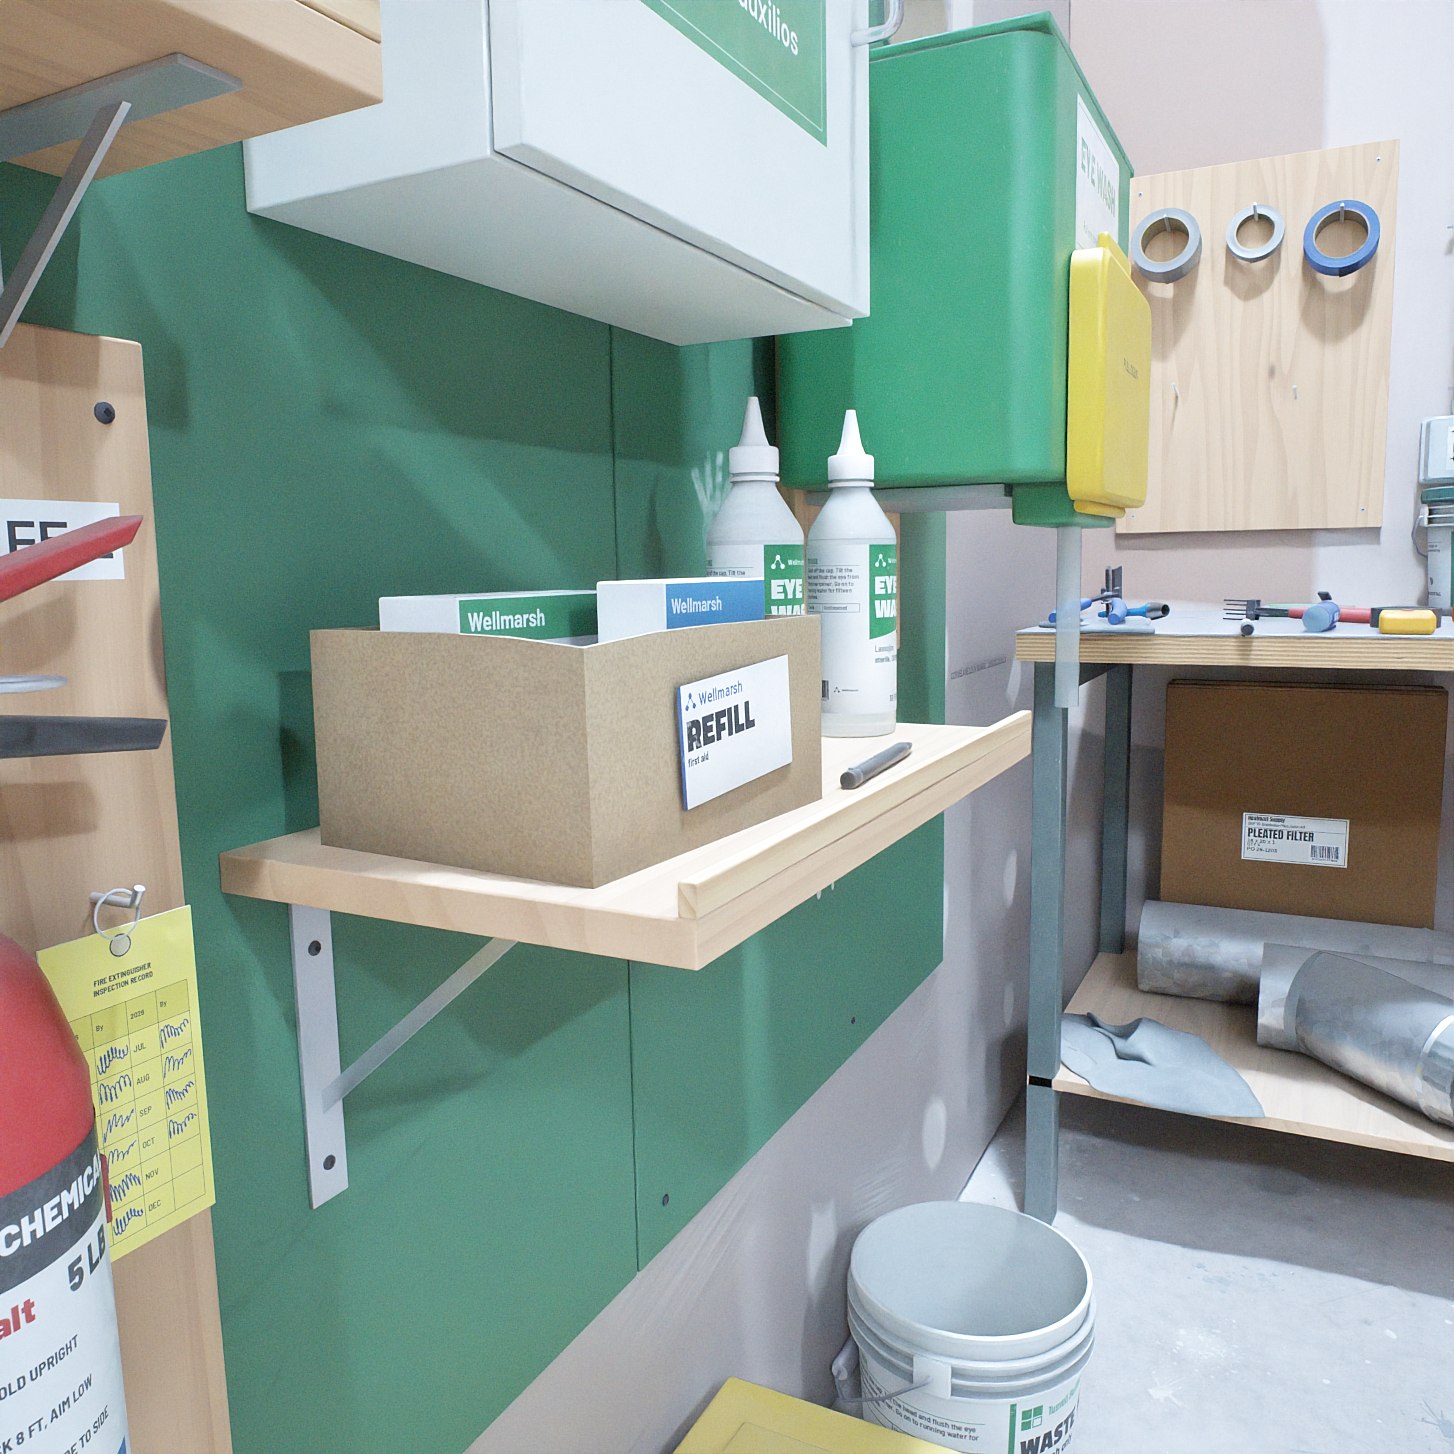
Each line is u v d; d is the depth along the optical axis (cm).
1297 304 195.7
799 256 69.1
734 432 97.0
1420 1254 159.5
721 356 94.4
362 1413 63.2
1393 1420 128.7
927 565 144.2
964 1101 175.9
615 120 51.3
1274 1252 160.9
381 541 61.7
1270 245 193.7
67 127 39.4
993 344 88.3
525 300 71.6
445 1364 69.2
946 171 88.3
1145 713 216.6
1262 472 201.3
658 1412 95.4
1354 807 189.9
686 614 55.9
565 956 78.5
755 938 104.9
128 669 47.2
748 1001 104.2
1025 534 194.1
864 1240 126.1
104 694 46.3
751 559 75.5
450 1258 69.2
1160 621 175.9
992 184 86.9
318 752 53.9
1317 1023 161.7
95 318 46.9
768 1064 108.6
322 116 39.8
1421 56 184.5
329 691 53.0
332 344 58.1
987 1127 189.3
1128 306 100.5
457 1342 70.1
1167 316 205.2
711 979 97.6
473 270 64.6
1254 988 184.1
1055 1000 163.9
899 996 142.0
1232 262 199.4
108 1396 36.5
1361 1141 147.7
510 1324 74.8
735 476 77.4
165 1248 49.9
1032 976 164.9
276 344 55.0
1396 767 186.5
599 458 79.5
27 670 43.5
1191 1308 149.2
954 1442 111.2
